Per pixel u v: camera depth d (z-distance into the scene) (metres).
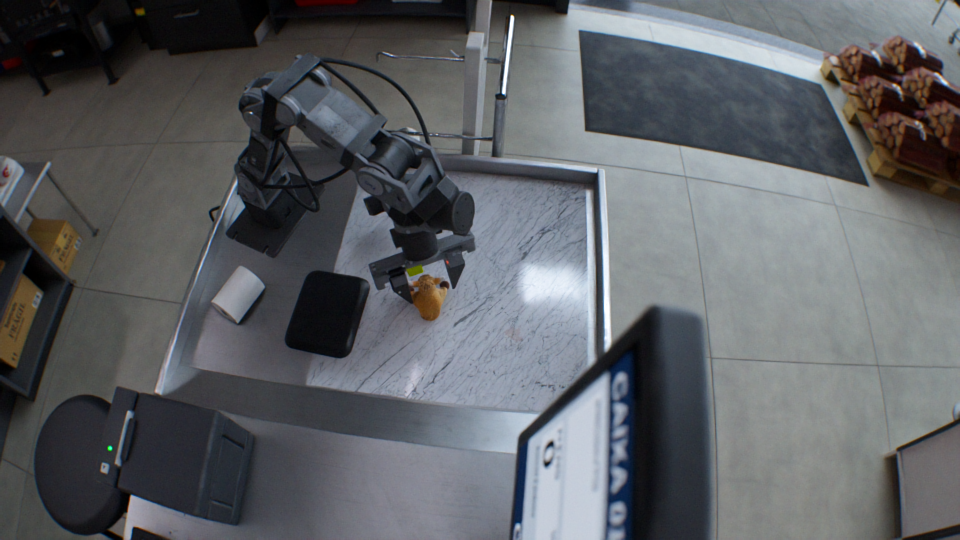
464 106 0.928
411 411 0.760
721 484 1.516
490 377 0.799
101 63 2.339
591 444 0.264
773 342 1.782
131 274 1.820
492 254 0.910
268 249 0.890
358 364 0.800
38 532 1.238
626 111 2.360
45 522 1.265
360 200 0.960
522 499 0.386
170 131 2.243
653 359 0.218
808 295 1.894
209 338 0.807
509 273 0.893
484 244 0.920
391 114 2.289
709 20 2.941
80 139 2.242
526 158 2.174
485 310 0.856
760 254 1.984
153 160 2.141
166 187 2.054
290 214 0.928
